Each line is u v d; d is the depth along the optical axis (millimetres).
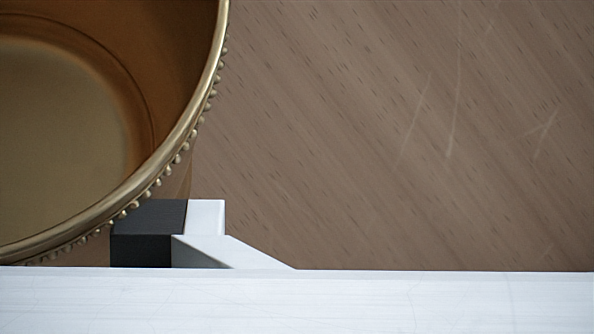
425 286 191
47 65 325
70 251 225
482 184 556
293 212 559
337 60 544
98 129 323
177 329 180
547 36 541
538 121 549
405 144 552
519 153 553
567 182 555
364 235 561
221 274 195
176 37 288
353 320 183
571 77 545
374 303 187
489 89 546
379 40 542
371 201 557
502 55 543
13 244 212
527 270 564
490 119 549
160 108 312
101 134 323
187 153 254
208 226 233
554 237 561
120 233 230
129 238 230
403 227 560
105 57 321
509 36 541
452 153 553
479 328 181
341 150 552
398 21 540
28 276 192
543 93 547
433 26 540
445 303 187
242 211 559
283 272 196
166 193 259
